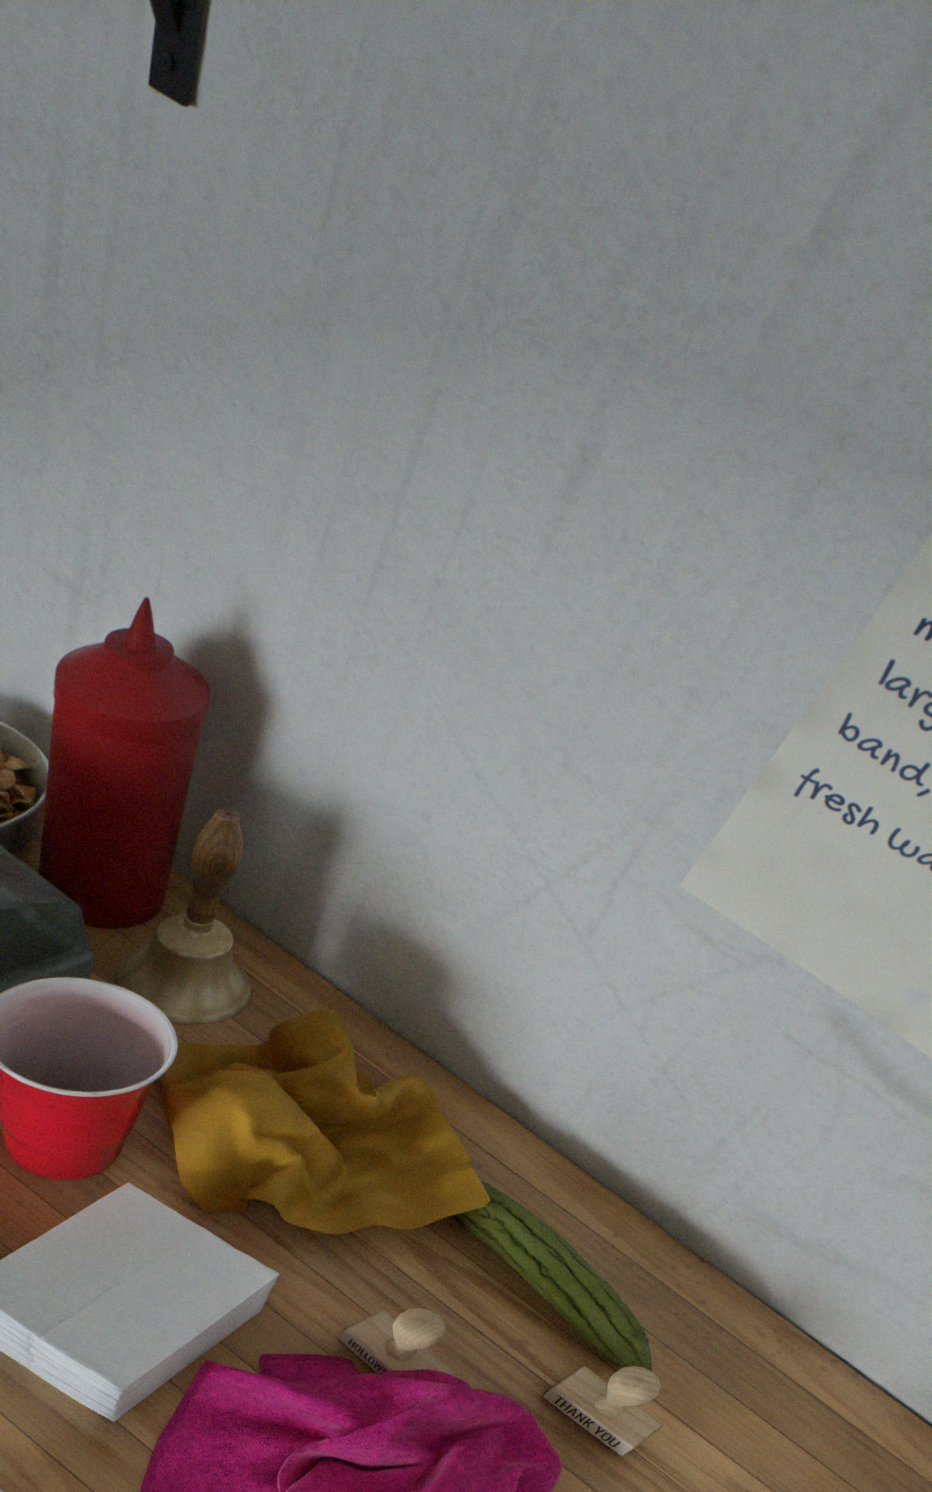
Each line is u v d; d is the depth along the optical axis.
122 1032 0.777
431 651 0.721
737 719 0.640
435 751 0.763
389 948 0.894
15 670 0.945
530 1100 0.906
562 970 0.812
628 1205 0.907
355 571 0.718
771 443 0.553
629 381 0.571
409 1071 0.925
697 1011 0.769
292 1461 0.727
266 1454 0.752
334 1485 0.734
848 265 0.498
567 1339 0.843
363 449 0.669
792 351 0.527
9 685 0.960
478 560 0.669
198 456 0.732
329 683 0.779
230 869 0.812
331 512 0.703
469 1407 0.745
